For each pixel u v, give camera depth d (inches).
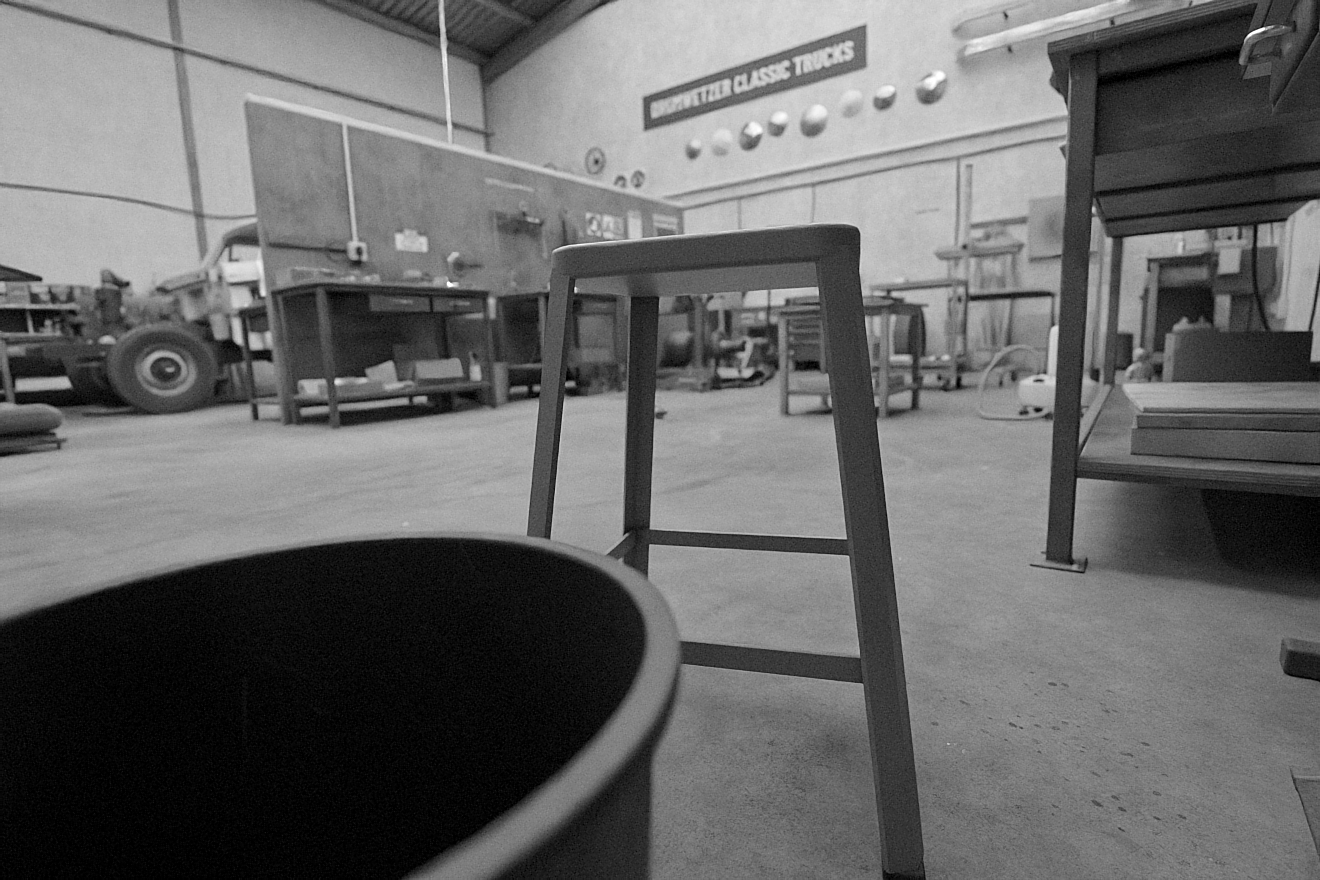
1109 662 32.82
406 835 14.85
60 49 277.66
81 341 223.34
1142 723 27.62
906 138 298.24
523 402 208.96
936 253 222.53
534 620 13.52
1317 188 57.50
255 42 338.84
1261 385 54.35
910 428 117.65
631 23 378.91
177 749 12.63
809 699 30.71
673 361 288.47
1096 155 43.32
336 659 14.25
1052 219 266.14
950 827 22.30
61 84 278.79
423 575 14.34
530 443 117.73
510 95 446.08
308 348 168.03
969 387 199.15
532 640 13.60
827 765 25.88
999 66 272.02
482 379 199.64
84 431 172.88
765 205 344.89
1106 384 102.97
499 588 13.92
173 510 75.28
